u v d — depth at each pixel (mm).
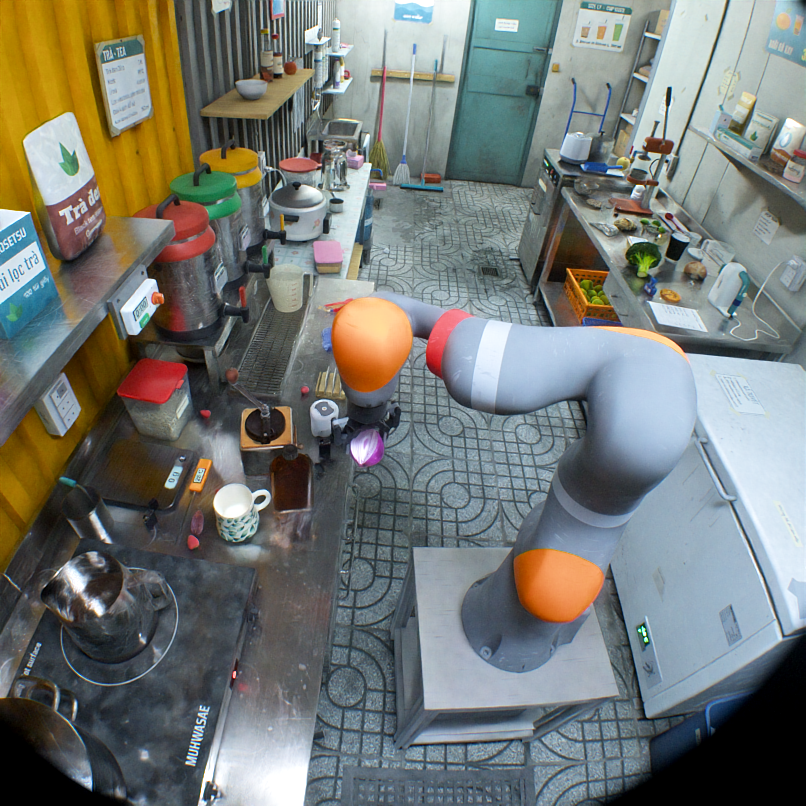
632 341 611
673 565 1377
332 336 717
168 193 1515
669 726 1325
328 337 1551
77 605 771
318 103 3562
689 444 1398
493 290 3428
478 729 1255
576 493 677
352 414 851
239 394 1332
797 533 1028
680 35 2585
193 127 1627
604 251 2185
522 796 1189
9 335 647
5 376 591
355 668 1508
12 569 839
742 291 1721
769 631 921
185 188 1248
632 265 2079
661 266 2093
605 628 1624
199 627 798
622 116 4463
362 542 1881
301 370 1446
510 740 1336
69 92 970
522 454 2270
